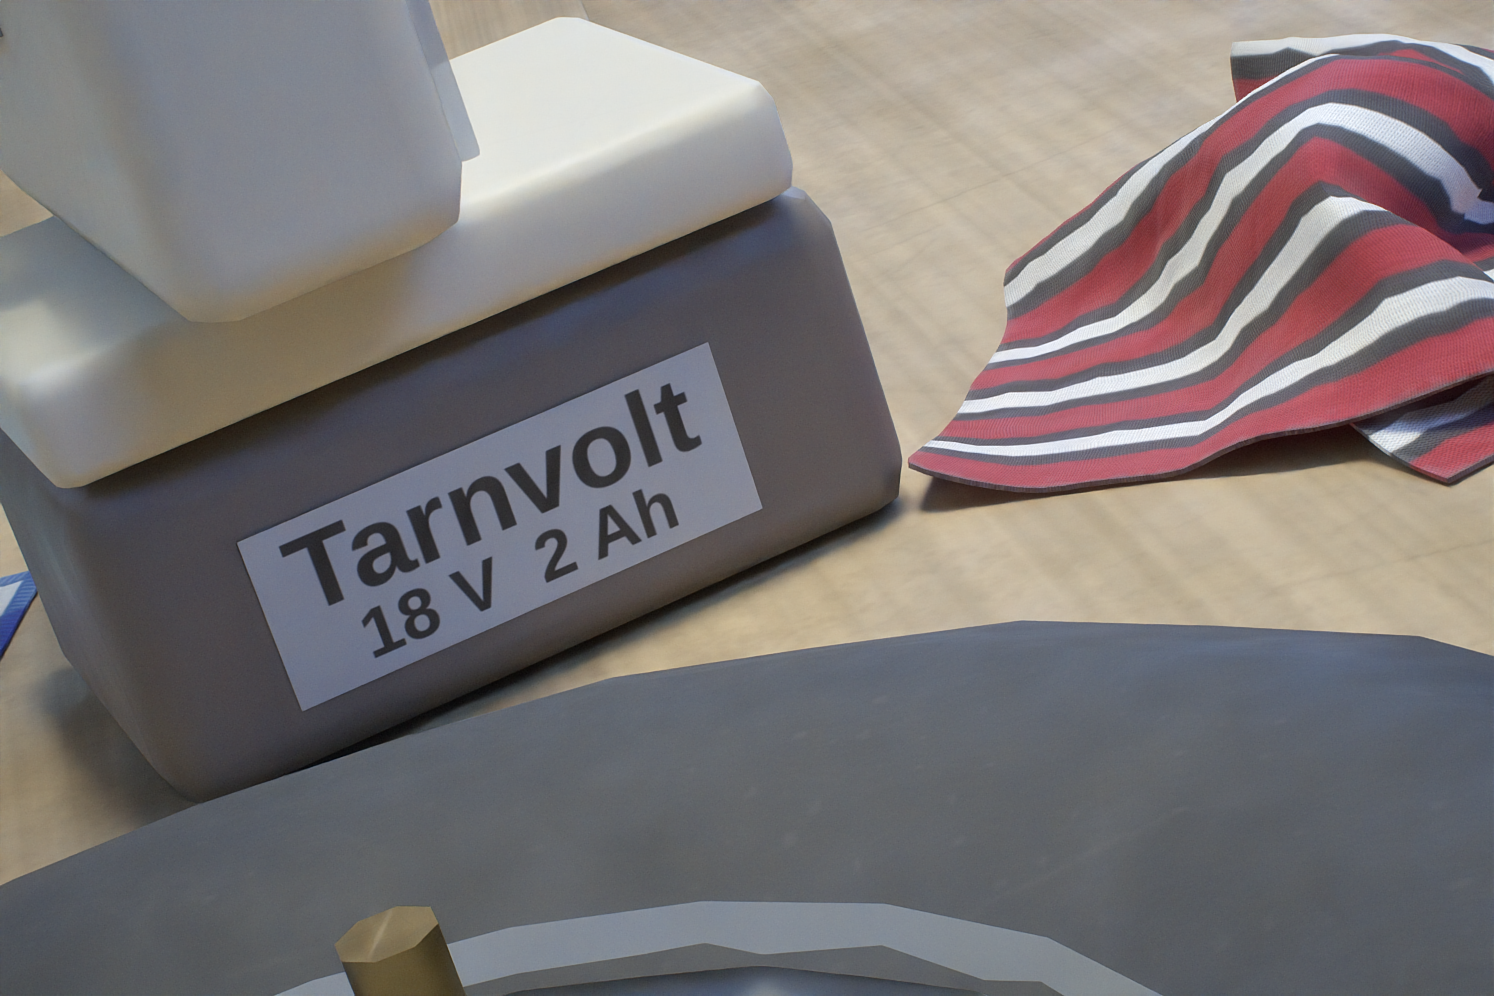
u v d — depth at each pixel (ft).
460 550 1.643
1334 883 0.798
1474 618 1.463
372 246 1.520
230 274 1.495
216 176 1.483
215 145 1.480
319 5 1.482
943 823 0.889
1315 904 0.797
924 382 1.885
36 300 1.651
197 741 1.623
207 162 1.480
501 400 1.634
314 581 1.620
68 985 0.942
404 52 1.505
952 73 2.386
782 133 1.647
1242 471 1.663
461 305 1.606
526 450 1.643
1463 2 2.205
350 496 1.617
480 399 1.630
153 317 1.570
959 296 1.989
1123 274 1.859
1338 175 1.694
